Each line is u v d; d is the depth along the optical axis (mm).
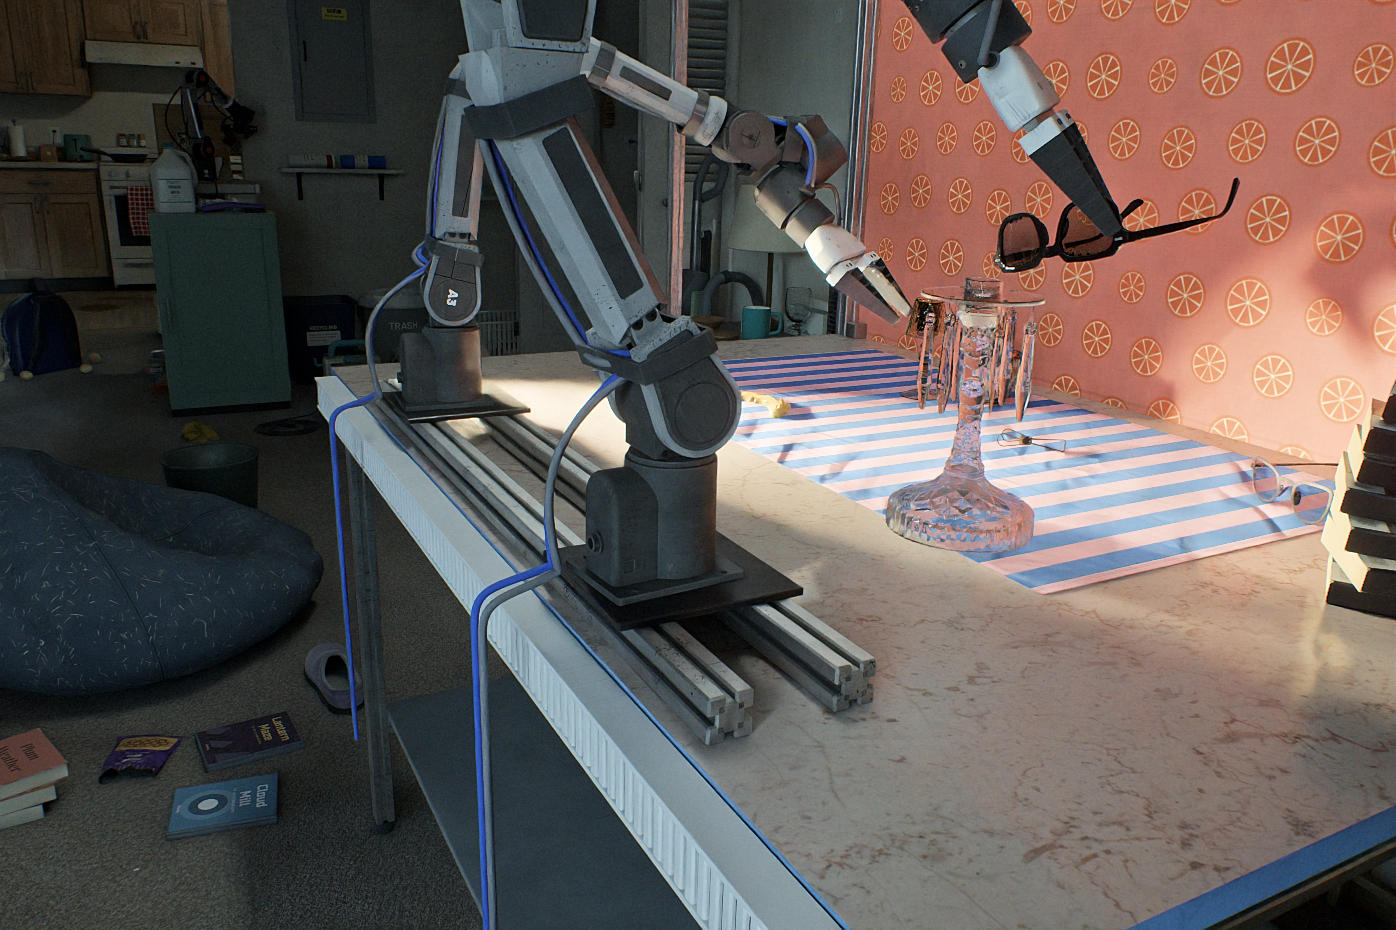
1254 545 923
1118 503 1025
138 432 4061
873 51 1791
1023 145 682
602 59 1124
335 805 1818
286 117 4871
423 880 1640
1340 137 1130
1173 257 1331
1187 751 596
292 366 4992
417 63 5065
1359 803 550
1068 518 978
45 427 4092
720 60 3634
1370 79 1095
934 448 1200
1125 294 1402
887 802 541
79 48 7409
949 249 1695
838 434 1248
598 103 5057
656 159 3635
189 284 4117
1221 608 790
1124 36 1356
